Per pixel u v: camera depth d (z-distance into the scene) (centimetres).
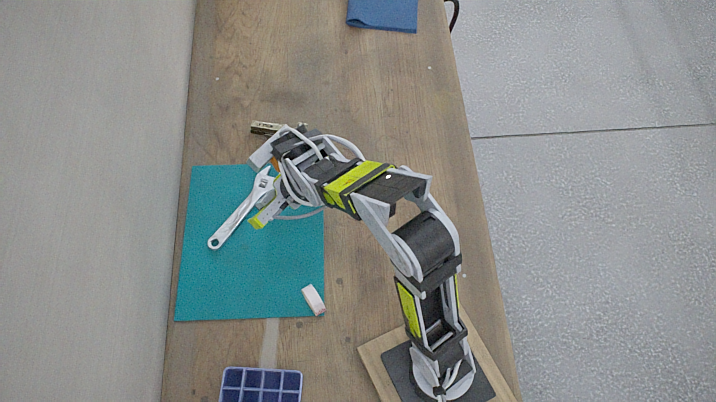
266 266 99.2
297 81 119.1
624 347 178.0
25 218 54.0
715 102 223.6
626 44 237.7
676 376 173.9
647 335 179.8
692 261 191.8
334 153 79.1
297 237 101.8
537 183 205.8
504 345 93.2
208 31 125.6
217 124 113.8
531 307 183.9
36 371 54.2
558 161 210.3
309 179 75.8
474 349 91.9
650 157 211.3
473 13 245.7
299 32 125.6
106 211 72.8
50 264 58.1
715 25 243.1
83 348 64.2
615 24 243.1
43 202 57.4
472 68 231.1
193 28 125.8
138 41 89.0
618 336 179.6
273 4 129.6
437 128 113.6
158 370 88.9
